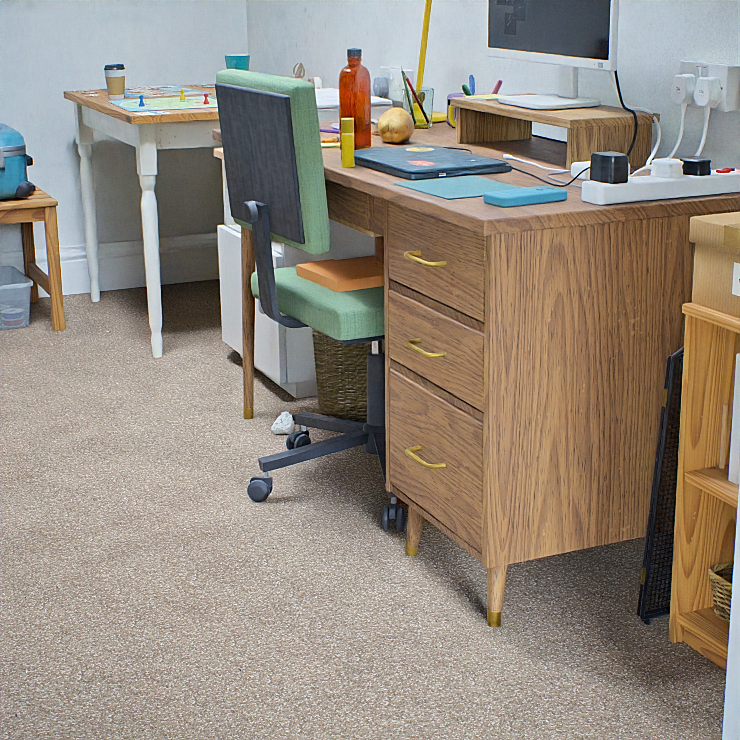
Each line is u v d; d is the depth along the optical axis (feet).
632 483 8.175
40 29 15.550
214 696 7.422
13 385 12.902
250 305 11.567
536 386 7.728
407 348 8.512
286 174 8.953
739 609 6.155
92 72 15.900
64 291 16.337
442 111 12.174
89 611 8.408
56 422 11.854
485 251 7.455
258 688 7.497
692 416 7.562
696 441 7.618
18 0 15.377
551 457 7.891
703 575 7.886
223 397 12.470
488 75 11.351
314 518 9.757
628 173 8.517
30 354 13.910
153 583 8.774
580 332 7.755
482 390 7.676
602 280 7.727
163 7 16.039
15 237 16.019
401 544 9.307
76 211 16.228
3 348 14.138
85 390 12.724
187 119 13.139
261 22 16.028
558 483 7.957
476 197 7.950
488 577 8.108
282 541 9.380
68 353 13.928
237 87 9.360
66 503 10.084
